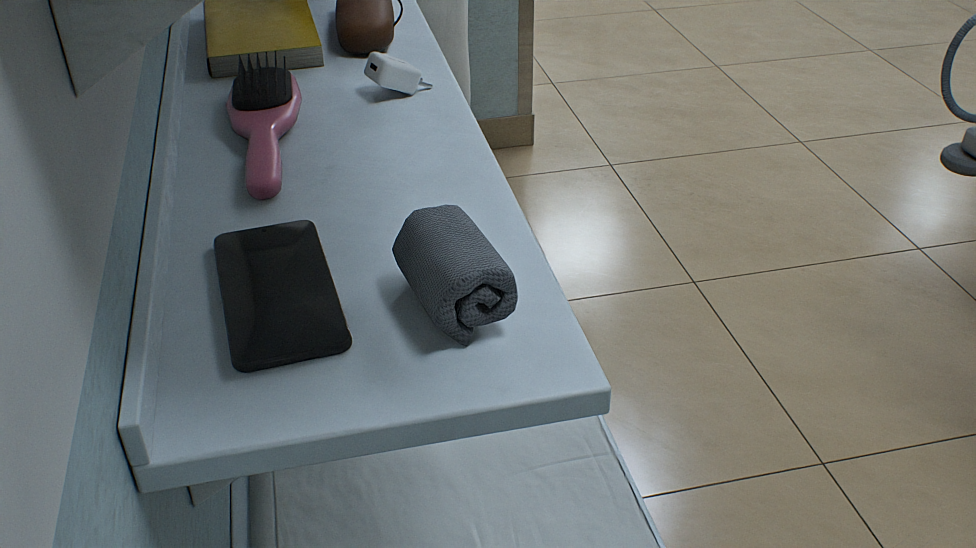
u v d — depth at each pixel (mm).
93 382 447
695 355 1991
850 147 2765
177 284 629
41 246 393
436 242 571
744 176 2626
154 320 563
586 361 561
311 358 561
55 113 447
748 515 1635
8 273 346
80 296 445
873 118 2923
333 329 573
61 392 392
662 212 2471
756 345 2016
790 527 1612
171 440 509
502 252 658
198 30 1021
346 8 969
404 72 855
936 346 2009
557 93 3096
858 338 2033
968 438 1784
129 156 625
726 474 1713
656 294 2171
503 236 675
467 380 548
